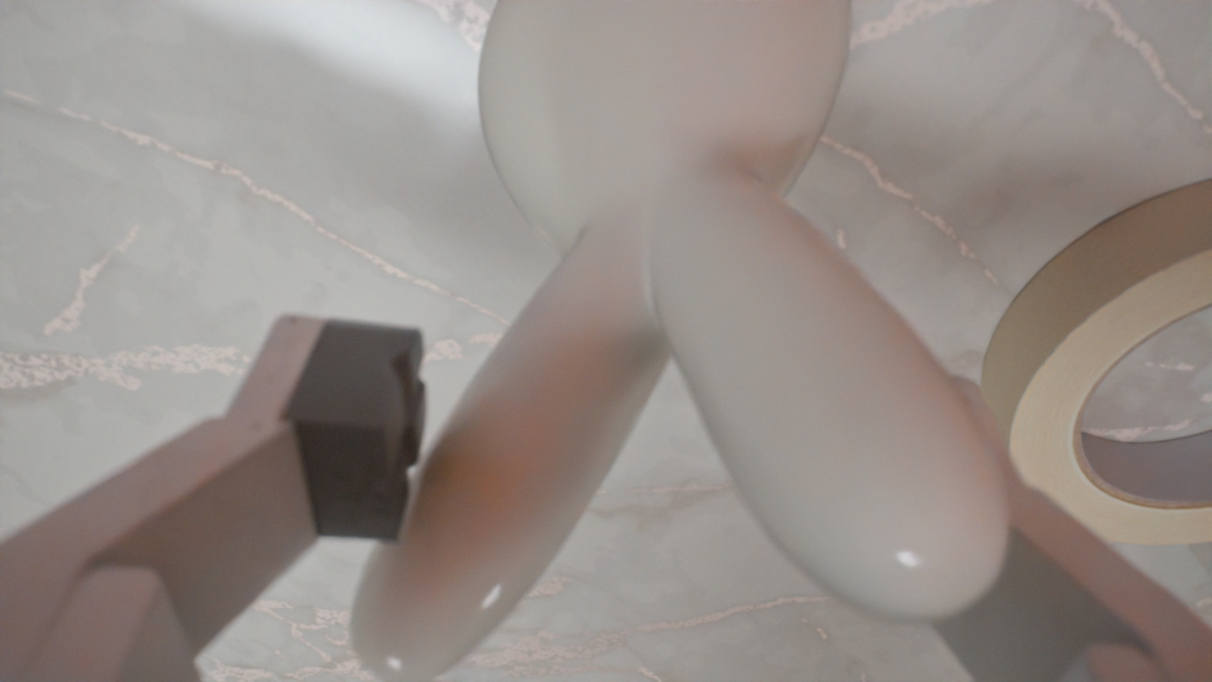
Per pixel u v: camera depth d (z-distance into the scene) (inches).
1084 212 8.57
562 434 3.69
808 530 2.46
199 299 9.55
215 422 2.95
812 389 2.67
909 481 2.30
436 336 9.79
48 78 7.98
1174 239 7.93
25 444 11.10
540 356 3.87
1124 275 8.05
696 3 4.94
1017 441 9.19
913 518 2.26
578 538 12.04
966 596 2.32
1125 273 8.05
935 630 3.44
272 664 14.33
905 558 2.25
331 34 7.64
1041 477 9.54
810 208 8.62
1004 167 8.29
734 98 4.64
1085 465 9.44
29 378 10.37
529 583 3.62
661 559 12.29
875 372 2.61
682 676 14.25
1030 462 9.39
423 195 8.64
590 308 4.01
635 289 4.10
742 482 2.82
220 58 7.81
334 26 7.60
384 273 9.26
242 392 3.07
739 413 2.89
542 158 5.09
